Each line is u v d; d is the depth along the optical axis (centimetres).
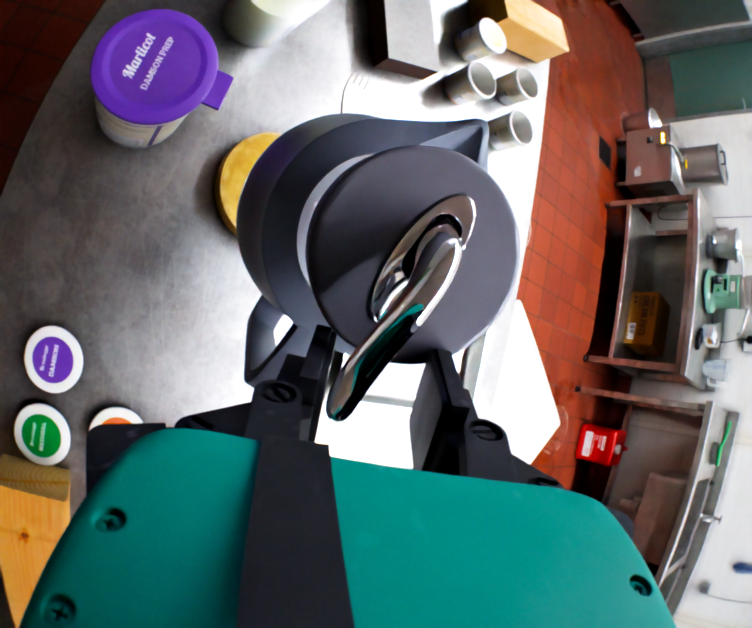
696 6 250.8
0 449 34.0
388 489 7.2
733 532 185.0
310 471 7.1
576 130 252.3
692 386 243.3
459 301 15.2
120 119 33.2
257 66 50.8
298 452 7.6
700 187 267.3
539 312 228.2
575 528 6.9
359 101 59.8
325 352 13.0
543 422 163.5
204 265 48.9
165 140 45.1
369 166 13.3
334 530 5.6
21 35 84.6
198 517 5.5
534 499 7.7
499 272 15.3
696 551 197.9
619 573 5.8
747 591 157.1
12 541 27.7
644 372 268.0
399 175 13.6
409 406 63.8
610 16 305.2
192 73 35.7
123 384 43.5
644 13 292.3
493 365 77.9
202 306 48.9
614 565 6.0
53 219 38.1
